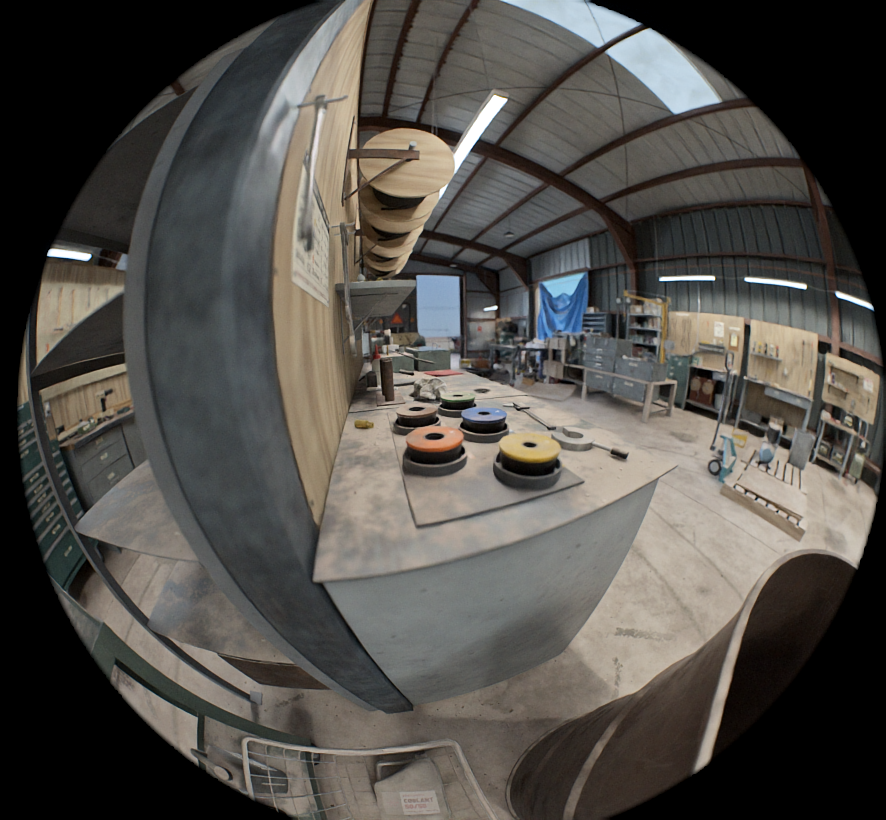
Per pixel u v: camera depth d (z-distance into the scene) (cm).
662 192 269.4
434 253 1008.8
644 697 14.9
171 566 74.9
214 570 18.2
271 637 23.4
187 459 13.5
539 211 531.7
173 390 11.9
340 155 44.0
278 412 21.8
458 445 41.5
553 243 708.0
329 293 53.9
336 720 37.6
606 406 397.3
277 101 6.8
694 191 209.1
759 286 186.8
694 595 68.1
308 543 23.6
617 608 79.8
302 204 24.2
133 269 7.8
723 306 280.5
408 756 28.1
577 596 44.3
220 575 18.6
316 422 37.4
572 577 39.3
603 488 34.8
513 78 131.4
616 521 37.9
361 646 29.4
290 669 40.8
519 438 42.0
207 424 13.7
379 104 199.1
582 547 36.3
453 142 276.0
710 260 275.1
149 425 12.7
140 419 12.1
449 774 21.5
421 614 29.3
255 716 25.6
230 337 13.1
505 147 308.6
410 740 34.8
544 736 32.3
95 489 46.3
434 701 51.1
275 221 17.3
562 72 95.7
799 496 66.6
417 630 30.6
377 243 128.1
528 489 35.6
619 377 362.0
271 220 16.3
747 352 250.7
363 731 35.7
